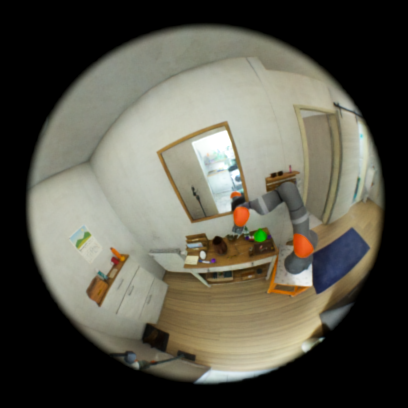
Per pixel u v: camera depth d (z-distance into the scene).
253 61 0.220
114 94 0.263
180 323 0.786
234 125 0.573
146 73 0.242
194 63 0.282
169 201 0.949
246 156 0.676
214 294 1.139
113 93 0.248
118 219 1.204
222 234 1.091
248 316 0.694
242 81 0.367
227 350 0.337
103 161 0.778
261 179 0.746
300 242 0.445
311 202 1.444
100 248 0.788
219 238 0.918
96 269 0.581
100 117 0.366
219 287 1.221
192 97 0.484
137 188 0.916
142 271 1.090
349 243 0.480
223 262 0.830
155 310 0.897
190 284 1.398
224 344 0.425
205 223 1.035
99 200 0.940
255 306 0.780
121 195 0.990
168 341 0.497
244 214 0.677
